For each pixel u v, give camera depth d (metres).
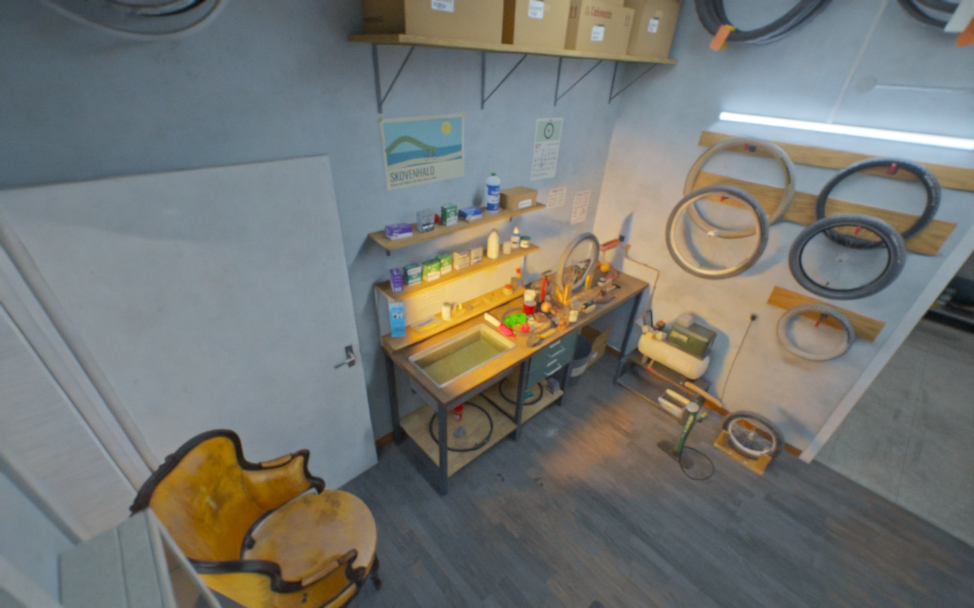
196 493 1.590
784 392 2.932
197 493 1.595
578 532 2.448
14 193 1.126
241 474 1.829
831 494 2.754
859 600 2.199
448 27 1.555
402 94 1.920
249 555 1.863
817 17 2.167
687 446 3.018
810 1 1.950
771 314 2.822
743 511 2.616
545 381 3.336
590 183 3.330
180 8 1.231
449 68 2.027
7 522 0.545
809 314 2.635
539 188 2.911
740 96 2.534
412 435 2.796
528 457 2.898
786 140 2.439
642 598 2.159
